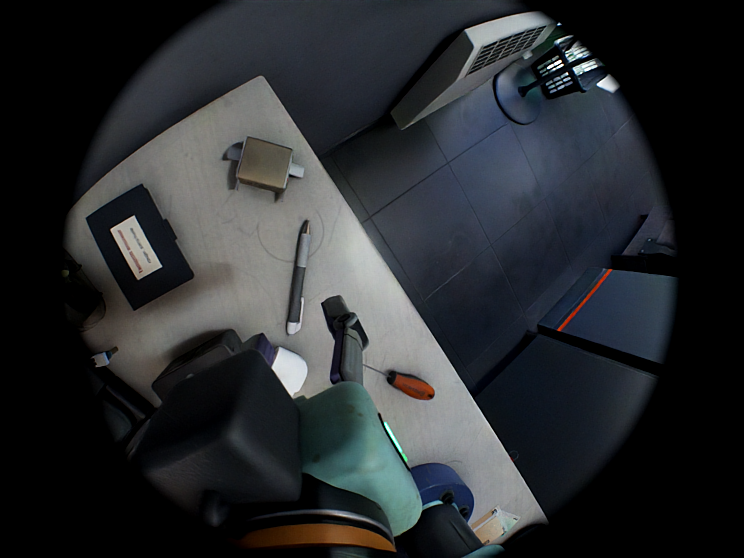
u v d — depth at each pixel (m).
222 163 0.284
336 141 0.949
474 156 1.237
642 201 1.737
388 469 0.050
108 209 0.240
